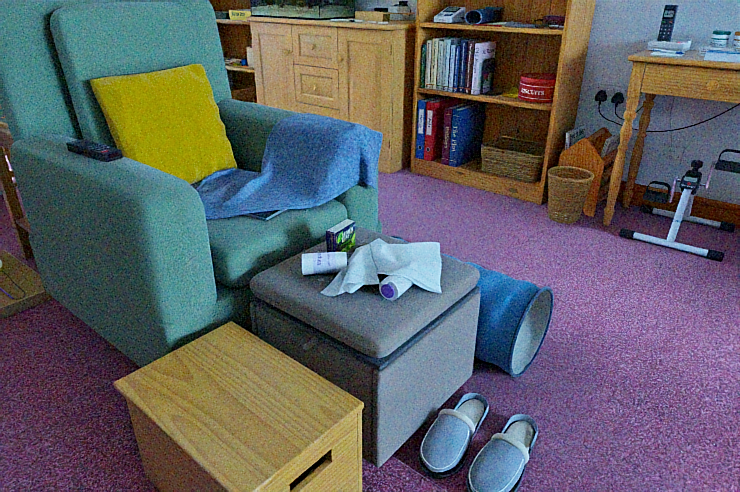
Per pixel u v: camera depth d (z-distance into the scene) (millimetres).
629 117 2154
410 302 1124
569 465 1200
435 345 1191
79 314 1530
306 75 3172
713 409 1356
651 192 2311
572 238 2255
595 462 1208
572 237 2264
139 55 1548
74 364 1518
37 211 1450
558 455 1226
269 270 1253
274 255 1332
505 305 1382
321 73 3078
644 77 2071
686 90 1996
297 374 1073
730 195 2328
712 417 1332
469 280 1236
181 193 1119
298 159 1567
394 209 2542
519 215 2476
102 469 1192
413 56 2870
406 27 2725
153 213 1079
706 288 1889
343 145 1492
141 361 1329
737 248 2170
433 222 2406
